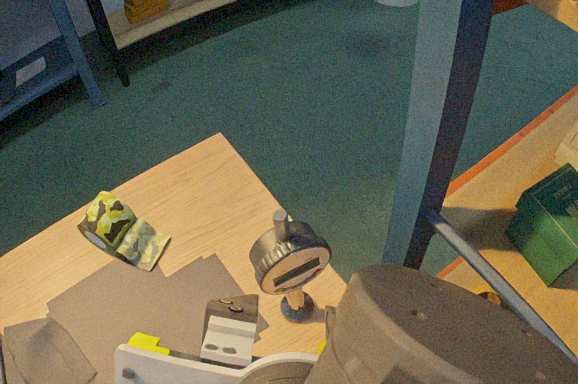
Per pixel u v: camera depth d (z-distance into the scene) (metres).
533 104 1.473
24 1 1.629
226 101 1.594
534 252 0.449
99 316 0.396
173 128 1.522
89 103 1.707
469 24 0.277
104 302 0.407
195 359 0.181
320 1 2.119
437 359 0.050
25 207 1.337
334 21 1.952
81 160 1.465
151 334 0.382
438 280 0.095
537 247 0.441
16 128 1.676
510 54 1.713
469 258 0.432
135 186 0.511
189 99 1.628
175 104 1.617
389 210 1.207
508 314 0.088
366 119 1.464
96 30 1.973
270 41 1.864
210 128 1.500
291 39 1.861
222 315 0.193
